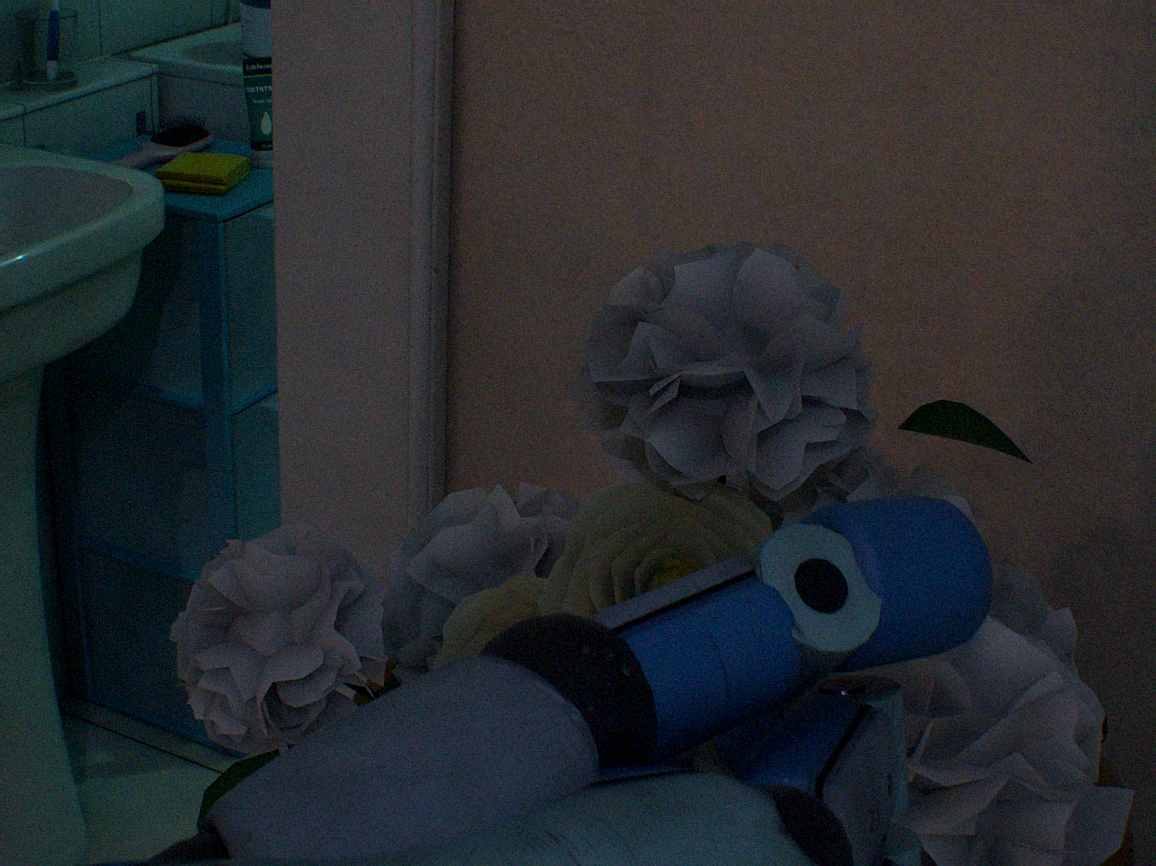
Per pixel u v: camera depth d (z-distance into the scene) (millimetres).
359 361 971
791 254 575
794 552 173
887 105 806
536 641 156
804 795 153
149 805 2226
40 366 1766
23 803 2020
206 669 518
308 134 933
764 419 524
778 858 144
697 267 546
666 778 150
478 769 140
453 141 917
